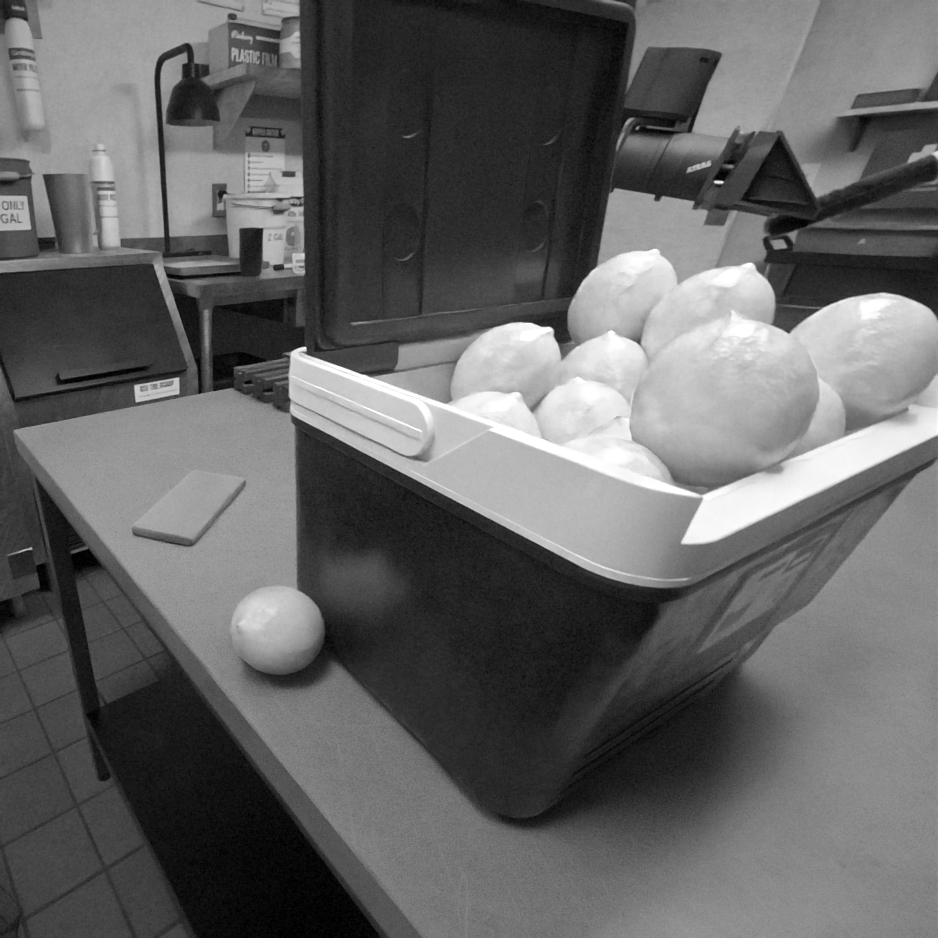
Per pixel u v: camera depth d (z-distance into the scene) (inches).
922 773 12.50
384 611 12.66
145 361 62.31
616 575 7.59
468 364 13.94
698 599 8.43
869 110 96.48
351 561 13.32
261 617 13.97
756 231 118.40
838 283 110.79
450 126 12.85
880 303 10.60
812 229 100.24
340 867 11.85
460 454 9.37
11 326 57.18
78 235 64.82
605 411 12.46
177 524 21.84
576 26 13.68
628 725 10.72
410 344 14.42
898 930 9.82
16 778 48.32
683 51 23.05
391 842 11.27
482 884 10.56
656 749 13.12
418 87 12.31
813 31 104.38
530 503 8.41
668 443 9.19
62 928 38.23
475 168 13.55
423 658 11.84
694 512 6.81
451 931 9.88
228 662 15.77
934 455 10.98
